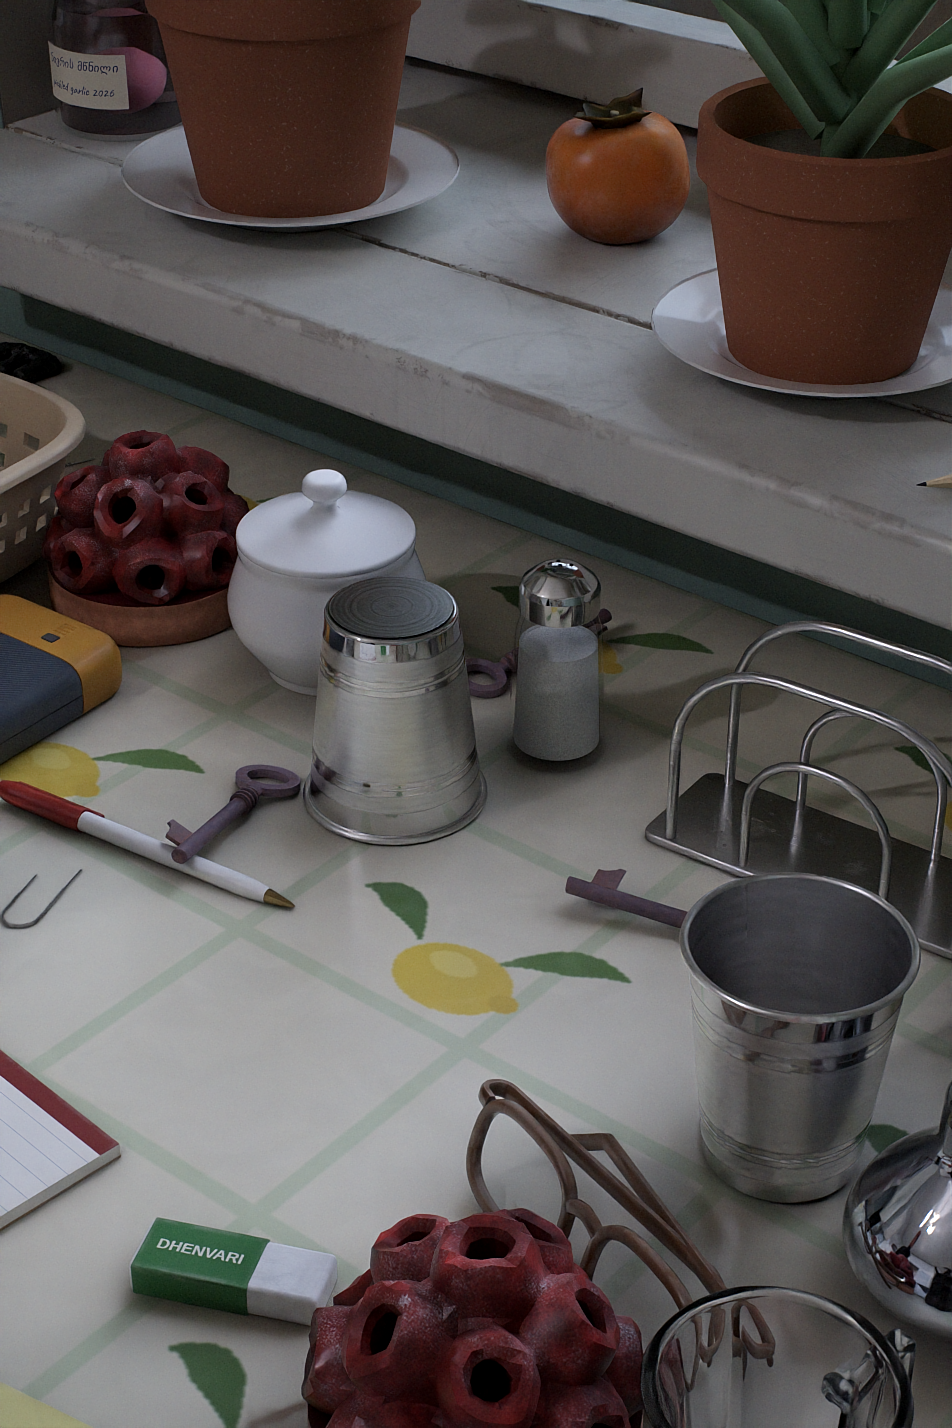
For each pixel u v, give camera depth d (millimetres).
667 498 991
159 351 1316
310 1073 829
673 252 1163
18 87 1319
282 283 1127
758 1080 742
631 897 898
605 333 1078
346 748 933
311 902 913
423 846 945
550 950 888
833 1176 771
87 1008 859
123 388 1311
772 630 927
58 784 981
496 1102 763
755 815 957
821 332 997
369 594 936
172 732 1015
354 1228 765
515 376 1038
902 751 1005
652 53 1278
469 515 1185
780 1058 733
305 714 1027
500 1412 627
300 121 1144
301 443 1273
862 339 1000
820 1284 746
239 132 1151
